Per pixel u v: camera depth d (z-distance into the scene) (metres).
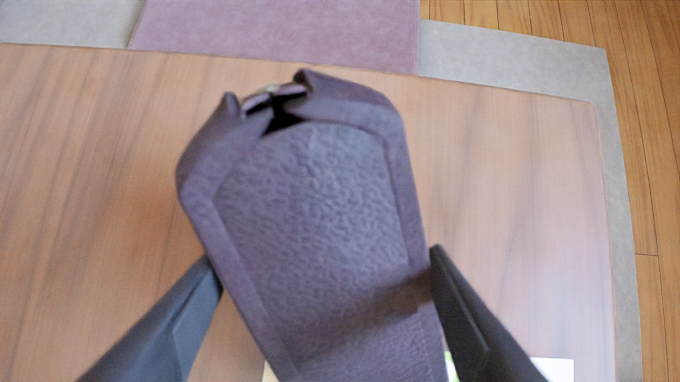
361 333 0.121
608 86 0.691
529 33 0.730
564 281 0.227
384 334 0.124
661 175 0.648
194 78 0.261
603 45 0.731
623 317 0.564
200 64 0.265
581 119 0.261
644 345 0.559
